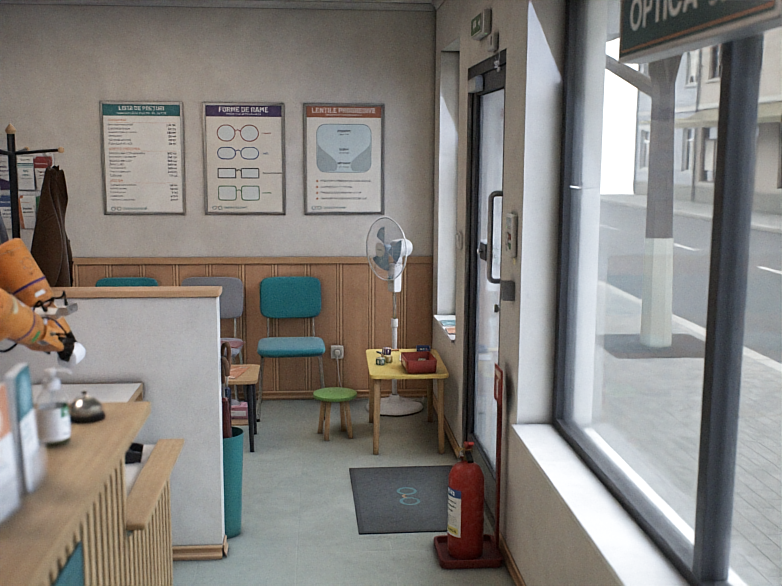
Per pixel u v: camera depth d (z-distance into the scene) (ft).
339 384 20.750
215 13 19.331
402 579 12.014
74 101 19.368
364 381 20.775
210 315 12.114
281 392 20.628
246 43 19.472
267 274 20.238
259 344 19.297
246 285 20.237
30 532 4.792
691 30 6.576
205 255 20.068
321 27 19.546
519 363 11.802
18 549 4.588
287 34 19.512
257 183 19.907
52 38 19.146
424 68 19.846
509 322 12.348
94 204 19.717
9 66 19.160
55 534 4.769
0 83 19.196
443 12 18.545
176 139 19.632
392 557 12.662
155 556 8.723
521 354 11.787
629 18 7.875
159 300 12.031
